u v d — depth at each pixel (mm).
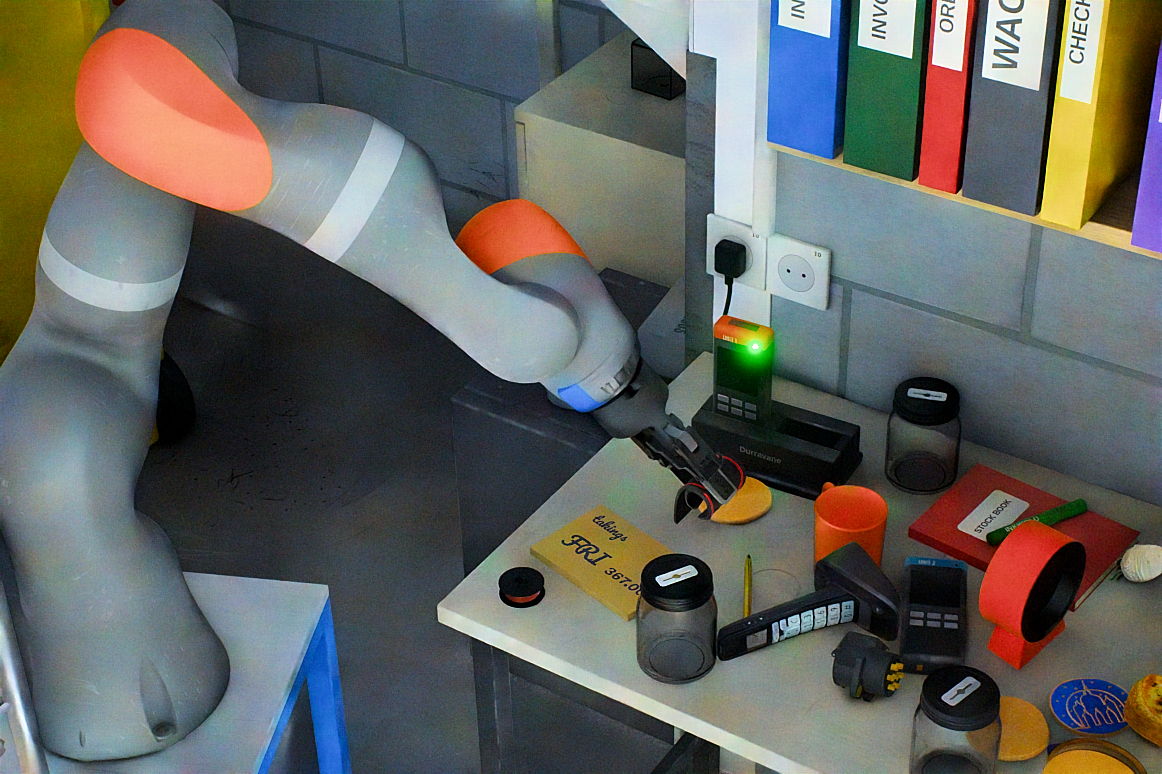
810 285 2513
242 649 2384
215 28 1873
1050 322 2356
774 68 2029
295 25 4089
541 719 3192
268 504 3638
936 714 1976
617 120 3220
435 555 3514
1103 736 2095
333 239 1901
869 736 2109
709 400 2485
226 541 3559
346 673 3287
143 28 1823
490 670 2346
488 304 1900
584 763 3114
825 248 2481
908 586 2250
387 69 4007
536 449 2966
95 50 1824
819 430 2441
